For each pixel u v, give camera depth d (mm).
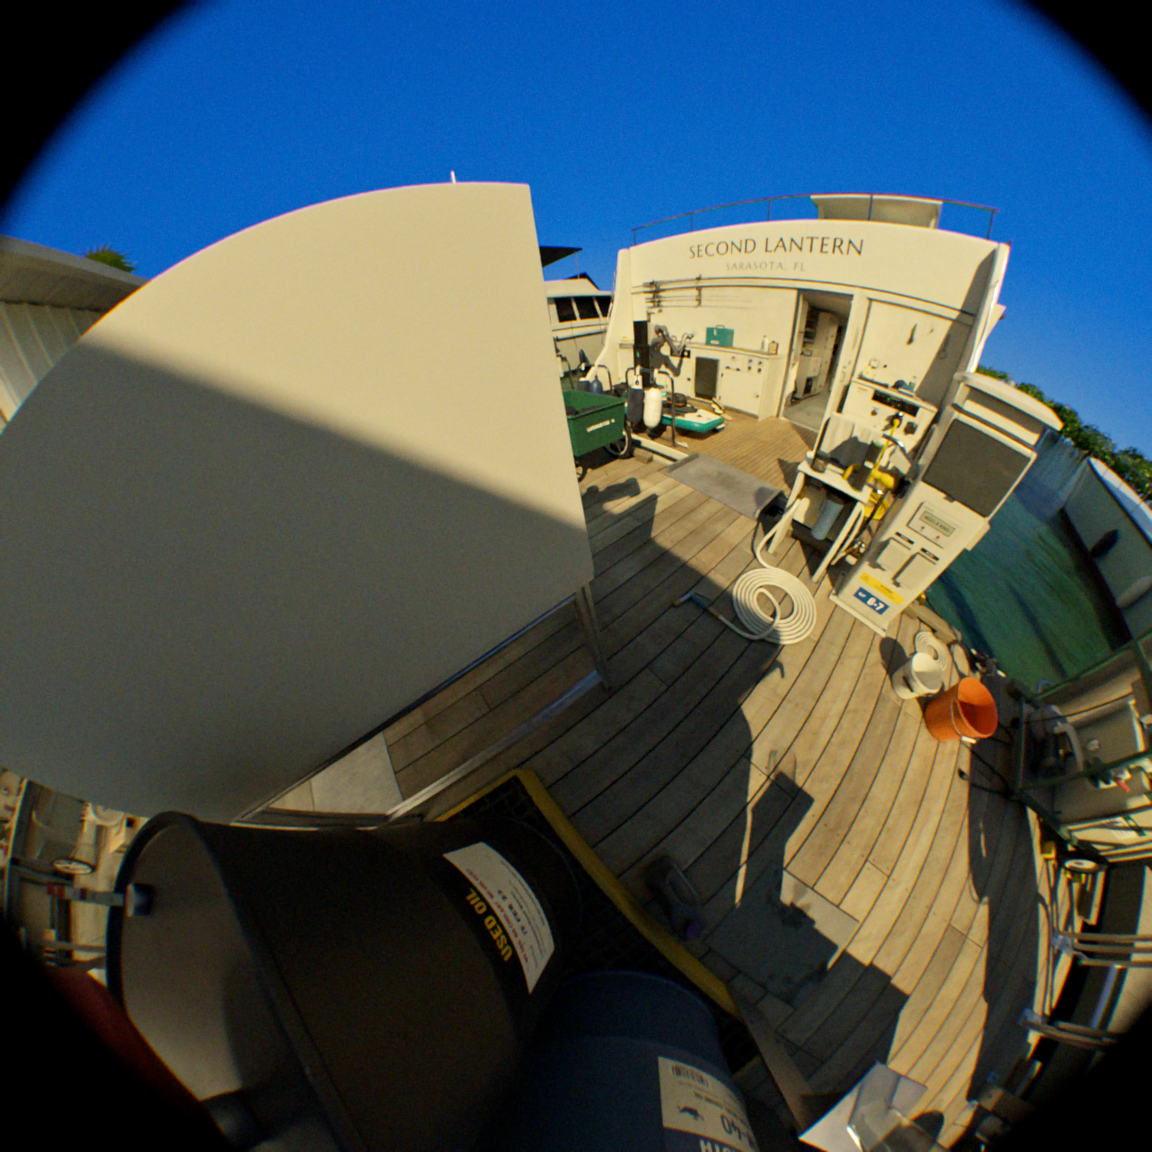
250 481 129
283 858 104
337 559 222
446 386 218
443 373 209
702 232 2264
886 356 1767
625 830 733
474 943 162
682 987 264
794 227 1551
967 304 836
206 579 118
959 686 659
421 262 134
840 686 969
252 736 188
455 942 149
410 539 277
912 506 755
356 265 104
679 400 2802
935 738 660
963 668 812
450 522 303
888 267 1194
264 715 199
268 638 186
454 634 395
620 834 724
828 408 2112
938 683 708
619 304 3731
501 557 384
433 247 131
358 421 179
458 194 109
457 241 138
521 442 310
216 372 73
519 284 196
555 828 655
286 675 214
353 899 119
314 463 167
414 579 304
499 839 479
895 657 983
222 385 81
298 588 199
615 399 2030
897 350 1637
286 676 215
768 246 1897
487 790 740
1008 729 506
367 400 175
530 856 476
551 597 509
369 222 88
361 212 79
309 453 160
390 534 256
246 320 72
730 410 3427
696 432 2926
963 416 457
